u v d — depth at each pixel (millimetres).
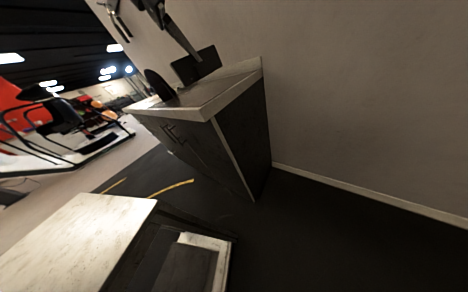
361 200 674
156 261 714
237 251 647
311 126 574
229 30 473
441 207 508
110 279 164
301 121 585
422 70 297
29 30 2348
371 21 287
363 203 660
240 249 650
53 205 1508
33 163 1926
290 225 673
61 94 6756
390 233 547
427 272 446
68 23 2514
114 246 191
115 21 831
